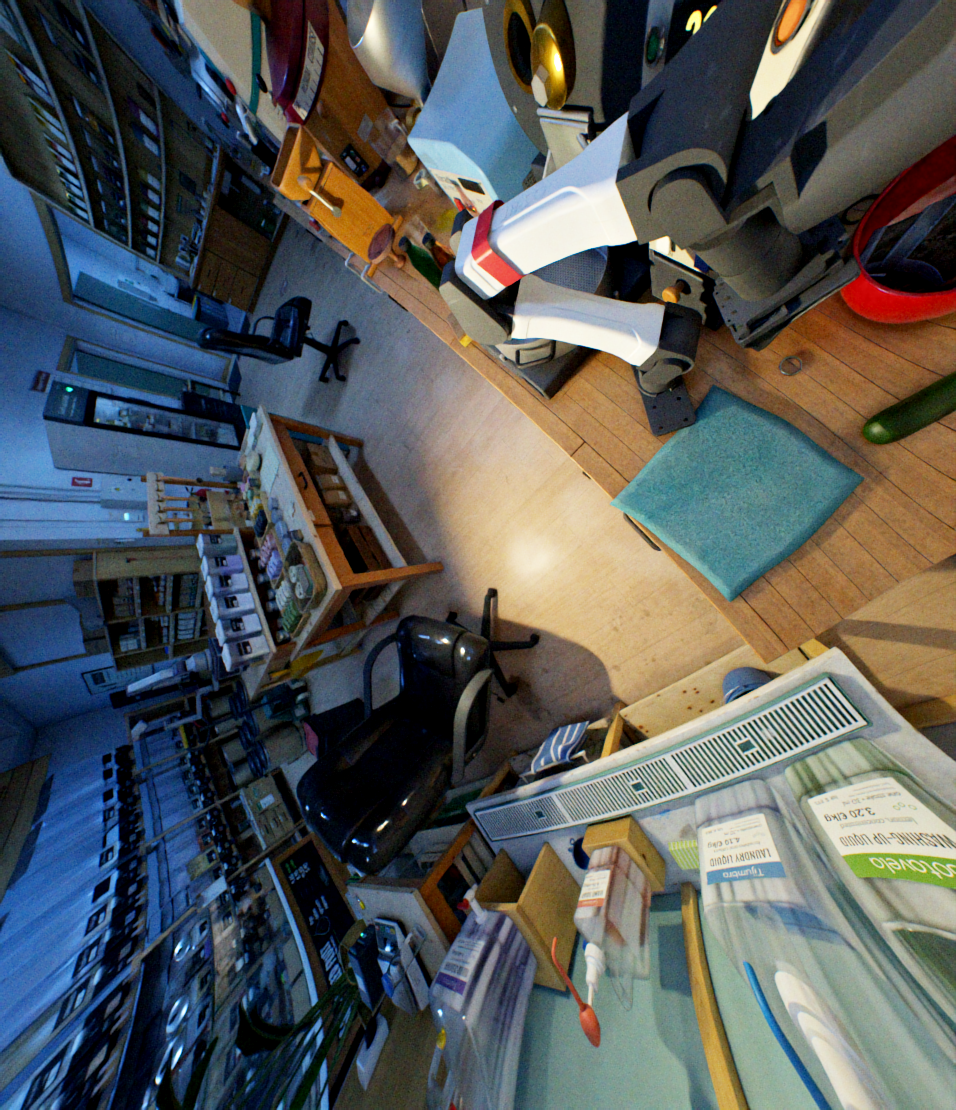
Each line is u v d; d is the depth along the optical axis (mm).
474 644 1094
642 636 1215
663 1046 516
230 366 4745
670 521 455
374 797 858
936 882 339
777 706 616
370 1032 842
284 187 605
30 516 1850
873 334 299
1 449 1984
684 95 122
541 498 1463
